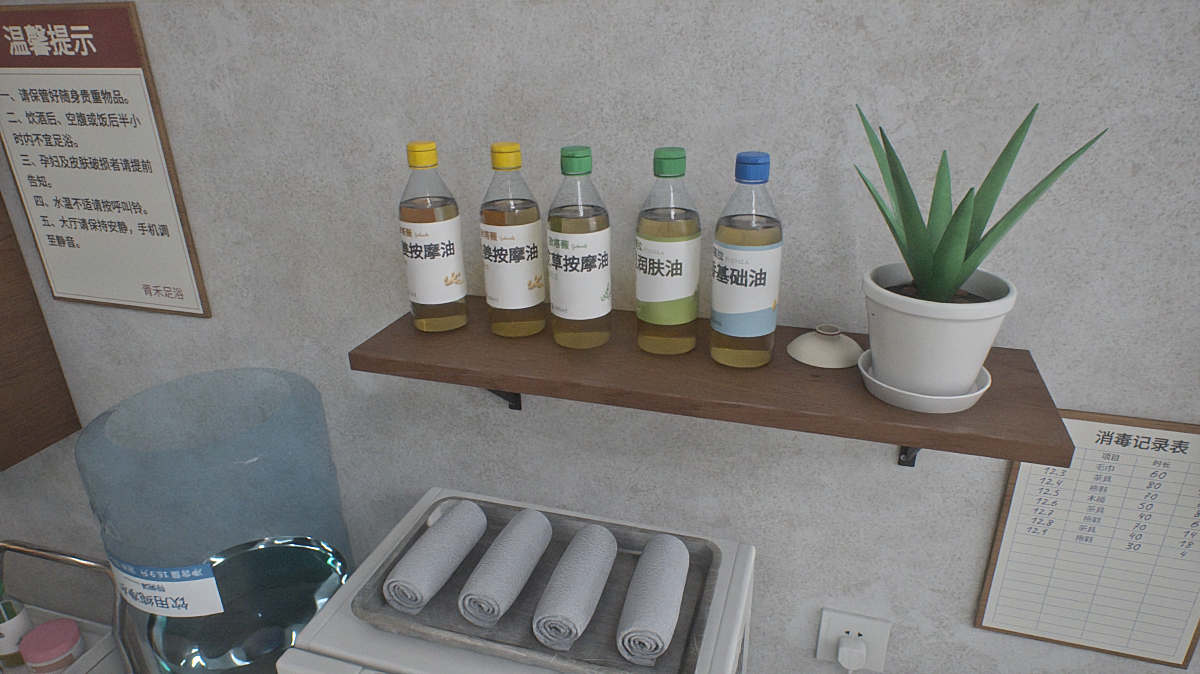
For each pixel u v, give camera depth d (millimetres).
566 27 804
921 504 894
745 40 755
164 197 1056
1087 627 880
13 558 1582
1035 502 840
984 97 710
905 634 972
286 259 1044
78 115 1046
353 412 1119
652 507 1017
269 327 1104
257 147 986
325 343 1083
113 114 1026
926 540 910
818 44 736
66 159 1085
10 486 1479
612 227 877
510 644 736
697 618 763
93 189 1091
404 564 807
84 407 1311
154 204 1067
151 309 1152
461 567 878
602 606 816
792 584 996
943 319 621
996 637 933
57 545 1510
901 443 657
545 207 893
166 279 1117
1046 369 789
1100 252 731
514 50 831
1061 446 616
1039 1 668
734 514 981
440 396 1055
